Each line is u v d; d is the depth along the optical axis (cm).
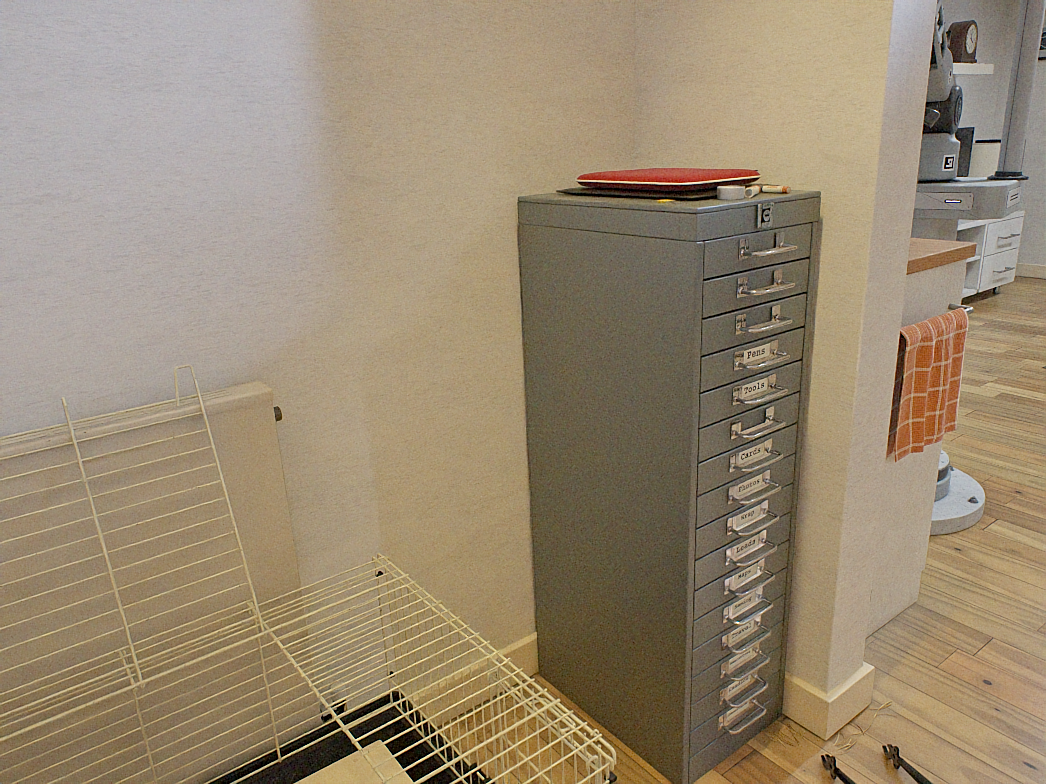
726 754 137.6
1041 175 504.5
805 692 141.5
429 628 142.8
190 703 109.6
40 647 95.9
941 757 136.1
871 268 116.1
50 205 92.4
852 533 131.6
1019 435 269.4
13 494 90.3
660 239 107.3
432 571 140.2
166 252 101.3
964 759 135.4
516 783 134.5
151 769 105.5
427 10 115.6
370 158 115.4
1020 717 144.2
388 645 138.0
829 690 139.9
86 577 97.3
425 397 130.9
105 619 99.9
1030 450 257.1
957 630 169.3
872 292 117.8
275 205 108.5
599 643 141.0
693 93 133.4
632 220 110.7
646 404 117.0
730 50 125.7
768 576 132.8
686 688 125.0
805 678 142.7
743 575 127.6
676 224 104.4
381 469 128.8
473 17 120.4
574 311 125.6
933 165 192.8
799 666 143.2
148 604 102.8
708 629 125.2
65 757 100.7
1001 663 158.6
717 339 109.8
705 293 105.9
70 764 101.3
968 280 451.4
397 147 117.6
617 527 129.2
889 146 111.6
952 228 198.8
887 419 130.0
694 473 113.4
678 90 135.8
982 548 200.6
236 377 110.6
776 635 139.0
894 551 166.7
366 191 116.2
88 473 94.7
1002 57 506.9
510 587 153.1
